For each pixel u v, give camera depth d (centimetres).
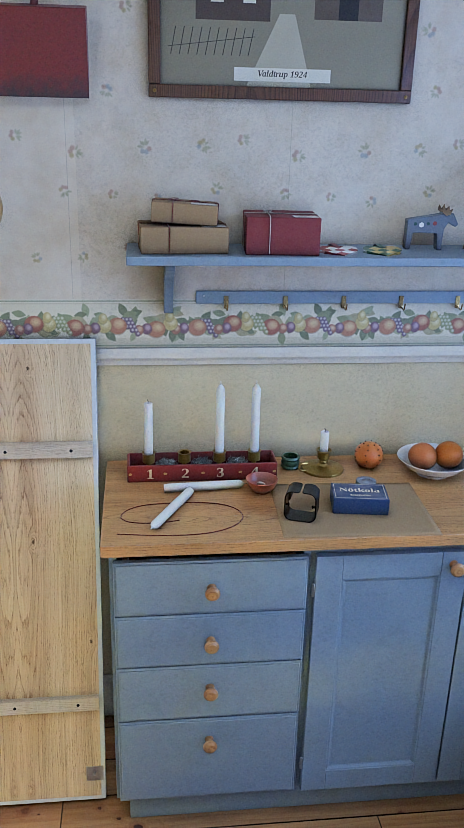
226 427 214.9
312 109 188.3
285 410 215.1
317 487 183.9
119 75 181.2
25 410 198.0
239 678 190.6
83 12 168.7
